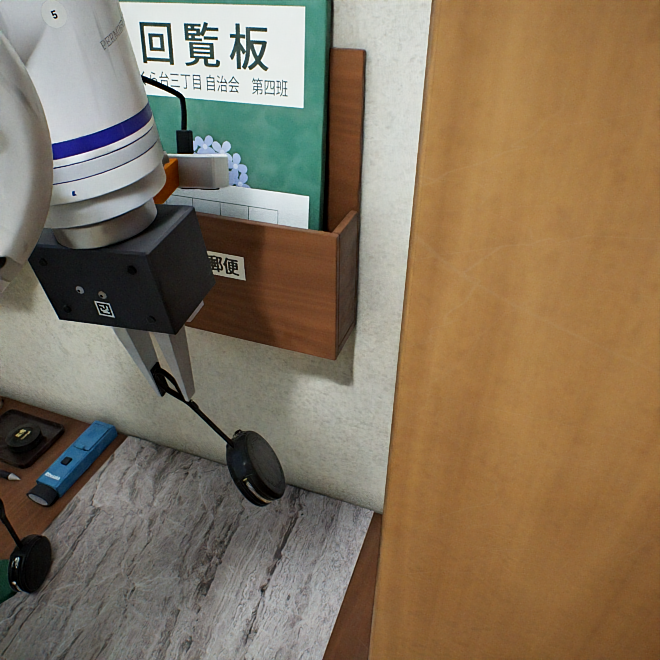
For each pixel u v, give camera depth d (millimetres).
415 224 113
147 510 831
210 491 861
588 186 96
